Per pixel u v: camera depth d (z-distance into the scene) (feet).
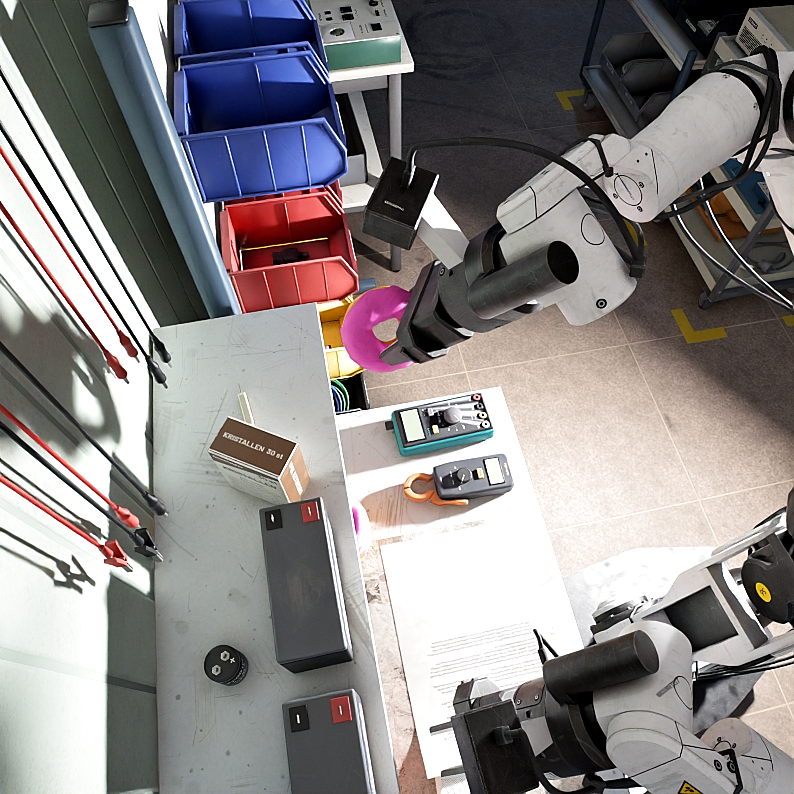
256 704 2.043
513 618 3.234
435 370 7.095
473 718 1.575
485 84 9.741
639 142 1.673
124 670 1.876
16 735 1.267
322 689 2.066
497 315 1.853
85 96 2.417
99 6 1.809
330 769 1.684
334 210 3.421
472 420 3.673
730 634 3.225
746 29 5.908
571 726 1.705
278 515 2.044
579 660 1.699
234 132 2.362
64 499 1.690
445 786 2.790
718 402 6.864
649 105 7.989
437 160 8.851
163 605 2.204
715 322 7.410
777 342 7.262
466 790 2.796
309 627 1.873
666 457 6.539
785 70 1.688
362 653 2.122
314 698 1.775
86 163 2.317
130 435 2.316
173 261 3.496
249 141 2.421
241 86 2.695
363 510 3.167
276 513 2.047
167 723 2.014
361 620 2.176
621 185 1.740
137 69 1.906
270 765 1.953
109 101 2.736
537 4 10.933
